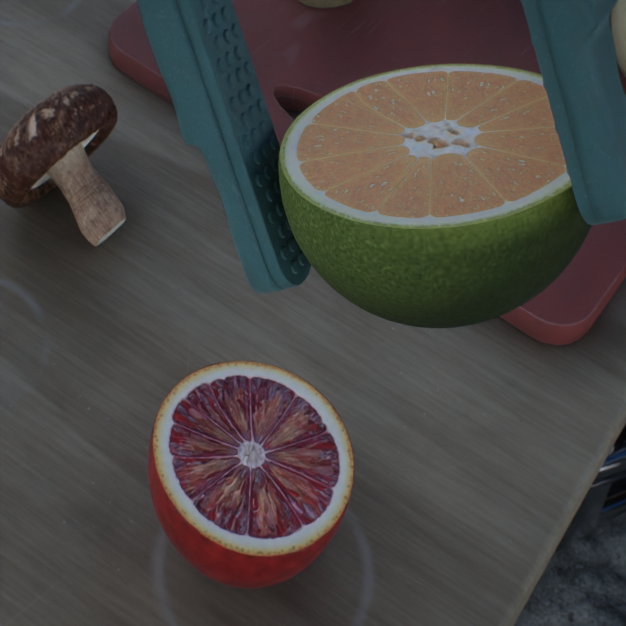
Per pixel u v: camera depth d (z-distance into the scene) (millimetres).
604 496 1362
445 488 541
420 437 555
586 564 1405
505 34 695
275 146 340
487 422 562
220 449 484
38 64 666
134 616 495
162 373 561
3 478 524
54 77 662
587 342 594
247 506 473
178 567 508
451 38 689
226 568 469
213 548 464
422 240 296
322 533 474
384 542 523
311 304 591
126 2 701
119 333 572
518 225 297
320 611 503
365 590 510
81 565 505
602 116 287
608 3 286
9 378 552
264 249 336
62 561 505
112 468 532
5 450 532
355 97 348
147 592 501
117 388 555
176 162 635
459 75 352
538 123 327
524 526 534
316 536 472
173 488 471
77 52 674
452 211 300
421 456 549
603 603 1380
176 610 498
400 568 517
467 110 336
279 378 507
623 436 1354
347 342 581
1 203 609
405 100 344
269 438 491
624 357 590
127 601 498
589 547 1418
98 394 552
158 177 628
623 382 582
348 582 512
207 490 474
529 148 318
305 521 475
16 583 498
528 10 284
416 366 576
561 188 303
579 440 561
